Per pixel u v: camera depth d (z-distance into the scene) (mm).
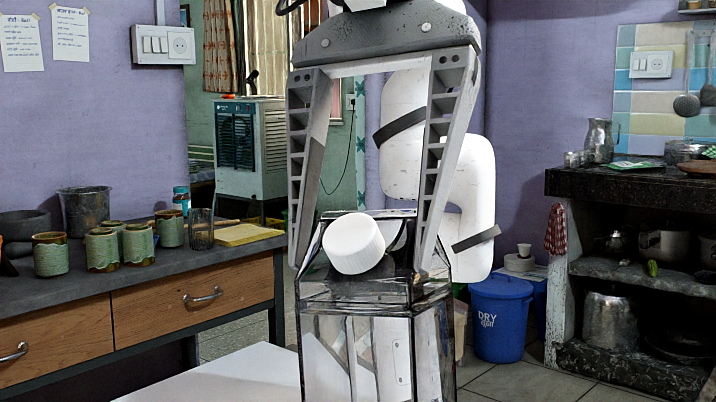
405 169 889
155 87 2132
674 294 3123
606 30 3159
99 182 2025
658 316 3079
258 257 1855
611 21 3138
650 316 3096
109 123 2028
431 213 353
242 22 5780
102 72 1994
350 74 418
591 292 2758
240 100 5040
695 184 2381
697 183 2377
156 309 1627
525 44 3436
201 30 6142
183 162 2240
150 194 2160
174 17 2154
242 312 1839
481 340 2931
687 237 2678
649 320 2916
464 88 366
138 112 2097
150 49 2064
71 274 1515
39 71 1857
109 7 1988
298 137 411
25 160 1855
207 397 1065
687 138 2981
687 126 2974
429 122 368
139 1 2058
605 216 3033
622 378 2684
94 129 1994
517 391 2662
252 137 4993
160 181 2183
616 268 2656
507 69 3522
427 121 369
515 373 2823
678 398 2550
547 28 3347
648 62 3008
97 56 1977
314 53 417
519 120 3519
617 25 3123
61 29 1888
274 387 1097
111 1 1991
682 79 2961
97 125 2000
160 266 1576
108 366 2118
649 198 2493
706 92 2880
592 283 2867
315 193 404
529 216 3559
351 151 5129
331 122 5182
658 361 2645
